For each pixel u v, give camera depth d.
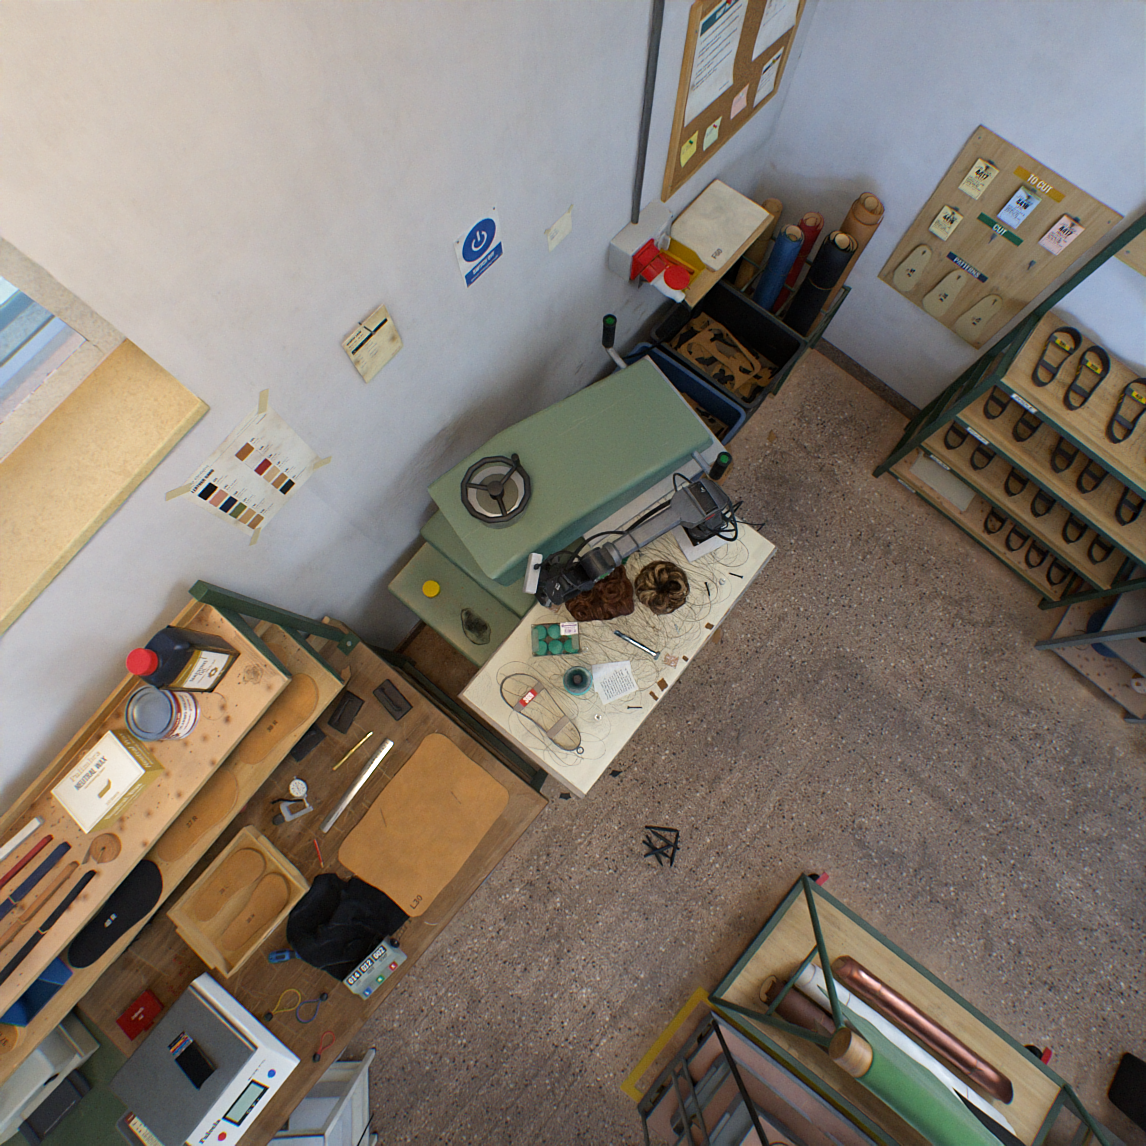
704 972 2.539
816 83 2.008
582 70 1.162
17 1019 1.289
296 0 0.671
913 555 2.919
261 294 0.919
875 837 2.659
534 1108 2.418
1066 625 2.759
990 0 1.541
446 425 1.746
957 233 2.097
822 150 2.203
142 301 0.762
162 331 0.816
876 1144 2.268
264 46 0.676
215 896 1.750
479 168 1.129
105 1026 1.688
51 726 1.129
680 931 2.574
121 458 0.919
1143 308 1.878
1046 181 1.770
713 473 1.725
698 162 1.879
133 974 1.717
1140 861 2.642
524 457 1.651
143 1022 1.677
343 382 1.238
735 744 2.737
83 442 0.924
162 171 0.677
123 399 0.940
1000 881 2.621
